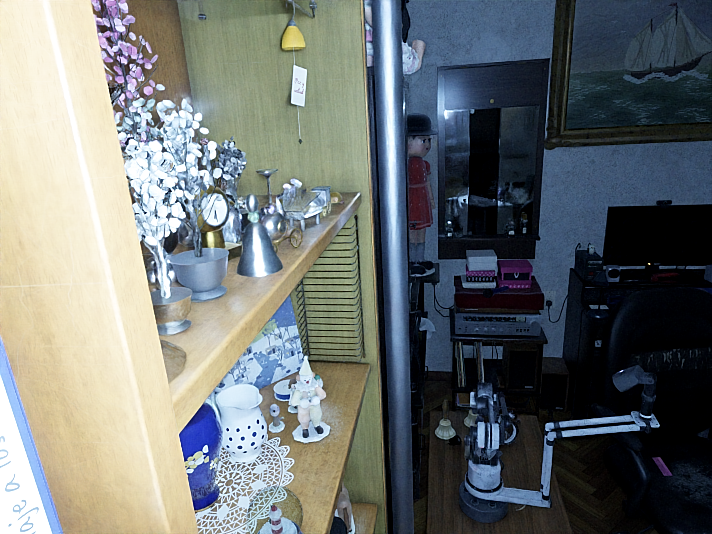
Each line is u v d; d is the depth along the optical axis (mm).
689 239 2618
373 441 1136
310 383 808
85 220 188
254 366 986
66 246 193
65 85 172
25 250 197
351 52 873
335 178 951
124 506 235
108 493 234
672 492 1698
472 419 1979
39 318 207
